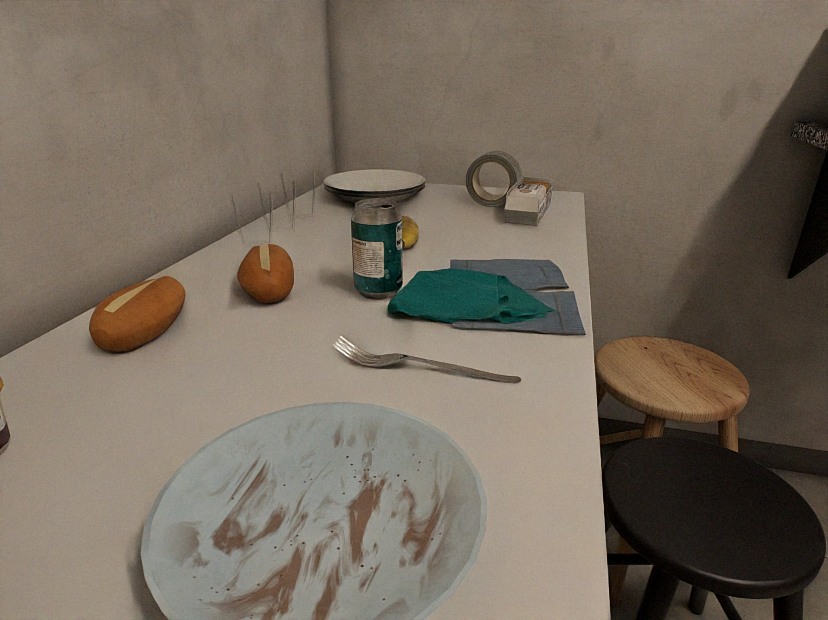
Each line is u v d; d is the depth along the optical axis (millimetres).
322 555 358
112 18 716
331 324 666
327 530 377
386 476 424
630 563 1019
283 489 412
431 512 388
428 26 1280
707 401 1025
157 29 795
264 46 1074
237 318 681
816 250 1173
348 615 317
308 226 1032
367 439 454
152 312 611
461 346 617
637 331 1454
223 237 974
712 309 1381
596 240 1384
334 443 454
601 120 1268
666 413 1012
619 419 1576
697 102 1205
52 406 514
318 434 458
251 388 541
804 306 1322
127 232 782
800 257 1245
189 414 503
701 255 1334
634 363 1152
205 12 893
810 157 1193
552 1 1197
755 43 1135
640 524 760
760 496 810
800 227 1254
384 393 533
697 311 1392
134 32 754
